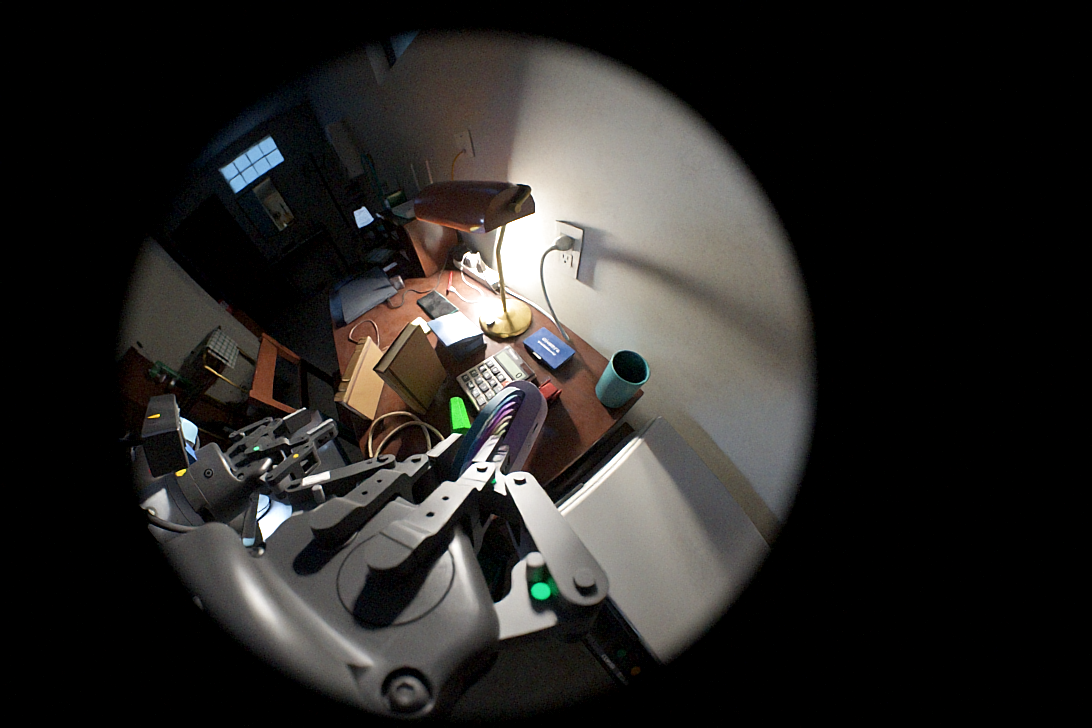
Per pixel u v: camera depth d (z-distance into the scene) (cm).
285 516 44.0
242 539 26.9
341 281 95.6
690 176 12.5
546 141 24.3
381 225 126.1
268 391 58.6
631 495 26.3
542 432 39.5
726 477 25.1
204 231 144.3
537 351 47.8
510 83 18.8
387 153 72.9
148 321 67.5
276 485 13.3
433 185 30.1
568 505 29.9
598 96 13.0
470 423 43.8
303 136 143.9
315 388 169.9
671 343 28.9
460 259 72.8
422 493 10.3
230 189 135.1
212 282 189.6
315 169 183.4
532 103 19.9
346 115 73.6
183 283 76.5
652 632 13.7
